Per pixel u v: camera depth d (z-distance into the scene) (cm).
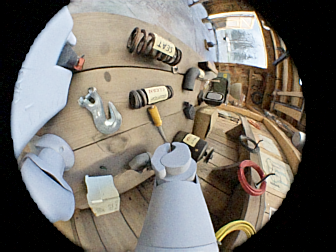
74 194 9.8
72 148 10.4
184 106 34.4
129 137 20.6
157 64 18.7
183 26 101.2
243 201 8.0
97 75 10.9
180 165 8.5
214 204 17.8
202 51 185.5
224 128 79.2
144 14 50.9
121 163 21.1
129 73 15.1
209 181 29.9
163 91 18.1
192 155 27.9
